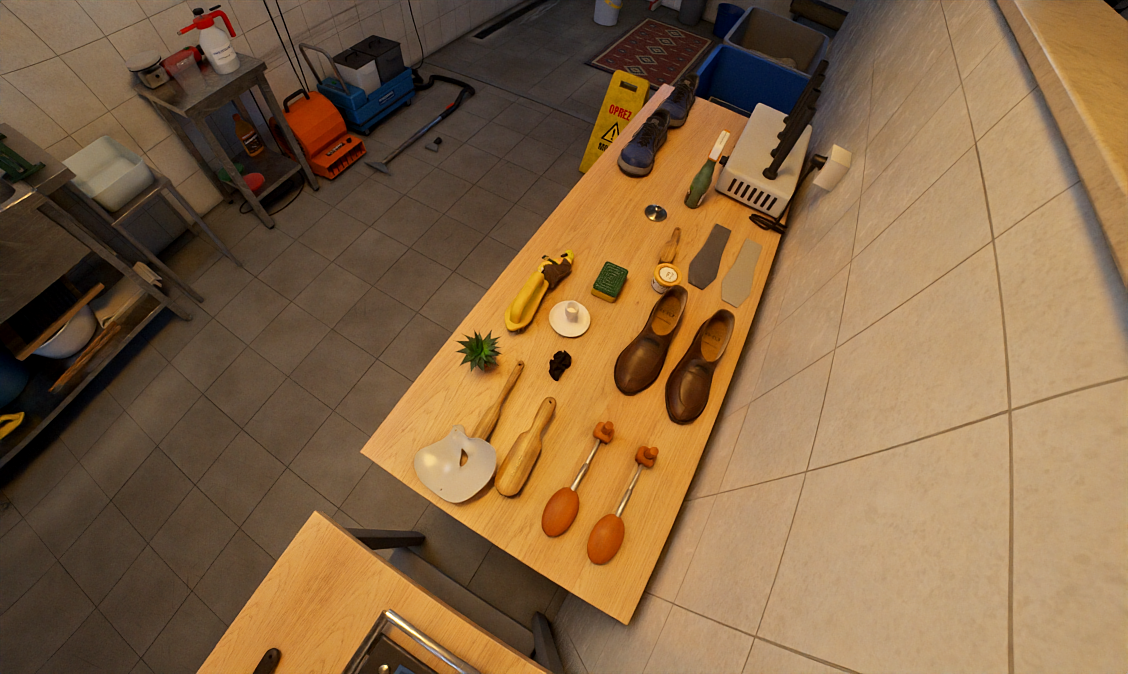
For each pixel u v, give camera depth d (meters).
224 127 2.000
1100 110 0.269
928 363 0.343
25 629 1.174
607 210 1.141
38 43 1.201
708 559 0.573
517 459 0.761
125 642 1.190
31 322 1.365
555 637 1.193
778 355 0.748
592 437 0.833
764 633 0.363
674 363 0.927
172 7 1.477
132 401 1.612
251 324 1.844
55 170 1.088
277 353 1.786
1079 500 0.173
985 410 0.257
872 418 0.388
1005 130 0.360
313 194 2.266
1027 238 0.281
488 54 3.131
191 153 1.842
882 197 0.613
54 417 1.380
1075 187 0.254
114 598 1.249
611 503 0.774
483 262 2.107
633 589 0.704
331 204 2.236
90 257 1.677
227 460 1.544
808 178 1.220
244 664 0.590
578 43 3.324
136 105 1.558
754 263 1.086
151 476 1.475
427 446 0.794
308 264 2.030
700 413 0.861
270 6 1.850
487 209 2.287
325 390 1.724
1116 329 0.191
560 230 1.092
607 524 0.729
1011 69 0.389
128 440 1.531
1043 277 0.252
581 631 0.972
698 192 1.112
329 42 2.281
